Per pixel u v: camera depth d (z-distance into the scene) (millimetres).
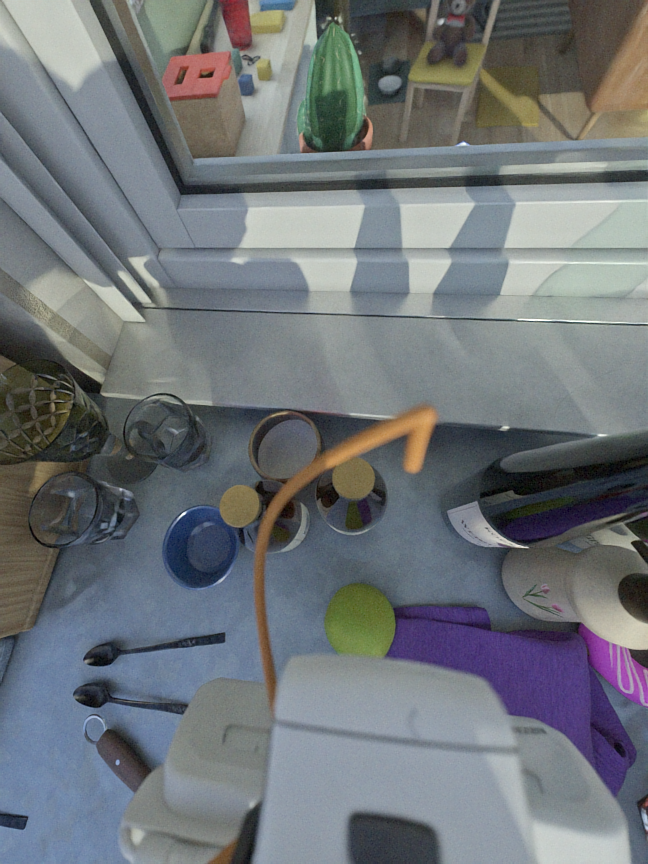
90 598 408
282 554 394
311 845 80
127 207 373
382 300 425
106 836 332
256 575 137
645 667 318
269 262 408
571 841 117
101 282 396
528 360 375
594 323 381
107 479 455
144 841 126
